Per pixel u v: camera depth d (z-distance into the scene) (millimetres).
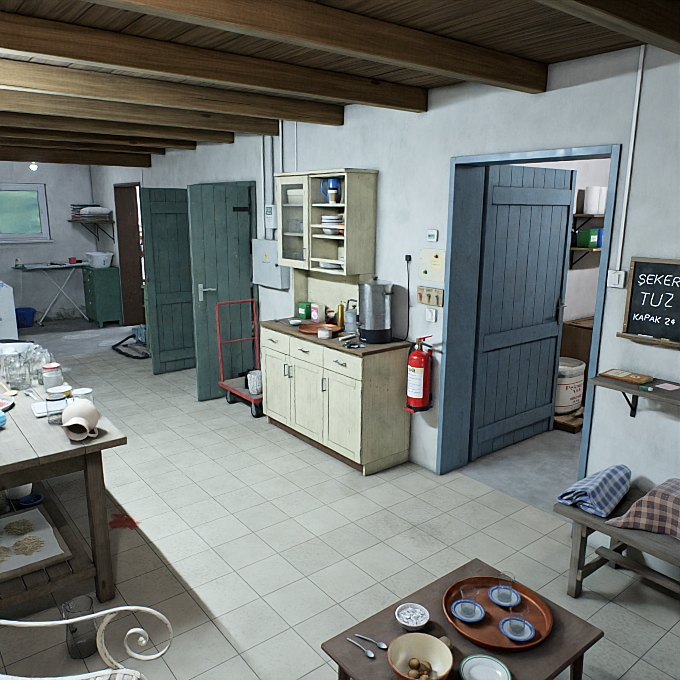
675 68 2494
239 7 1898
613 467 2782
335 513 3425
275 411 4643
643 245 2695
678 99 2500
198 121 4389
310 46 2149
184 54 2623
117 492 3657
